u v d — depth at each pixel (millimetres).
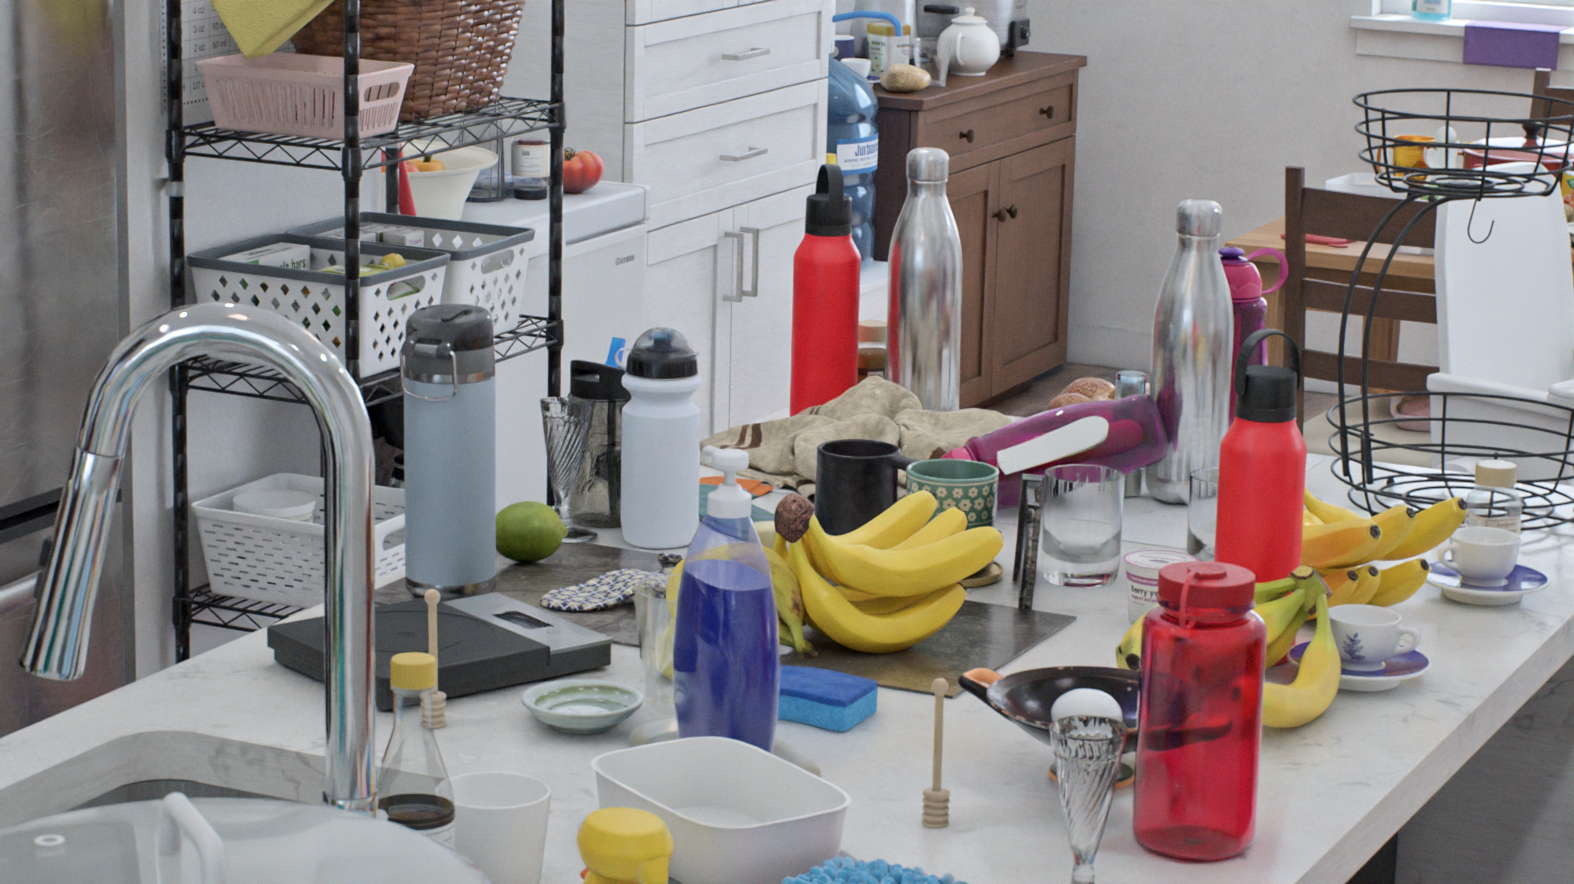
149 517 4596
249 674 2938
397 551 4613
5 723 4318
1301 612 2975
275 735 2781
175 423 4581
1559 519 3533
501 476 5678
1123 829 2613
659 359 3323
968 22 7885
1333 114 8431
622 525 3378
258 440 4803
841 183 3821
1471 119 3368
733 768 2606
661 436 3332
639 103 6246
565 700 2853
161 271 4555
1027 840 2585
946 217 3828
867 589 2995
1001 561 3351
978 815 2636
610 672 2969
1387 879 3802
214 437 4708
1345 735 2849
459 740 2780
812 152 6932
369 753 2242
